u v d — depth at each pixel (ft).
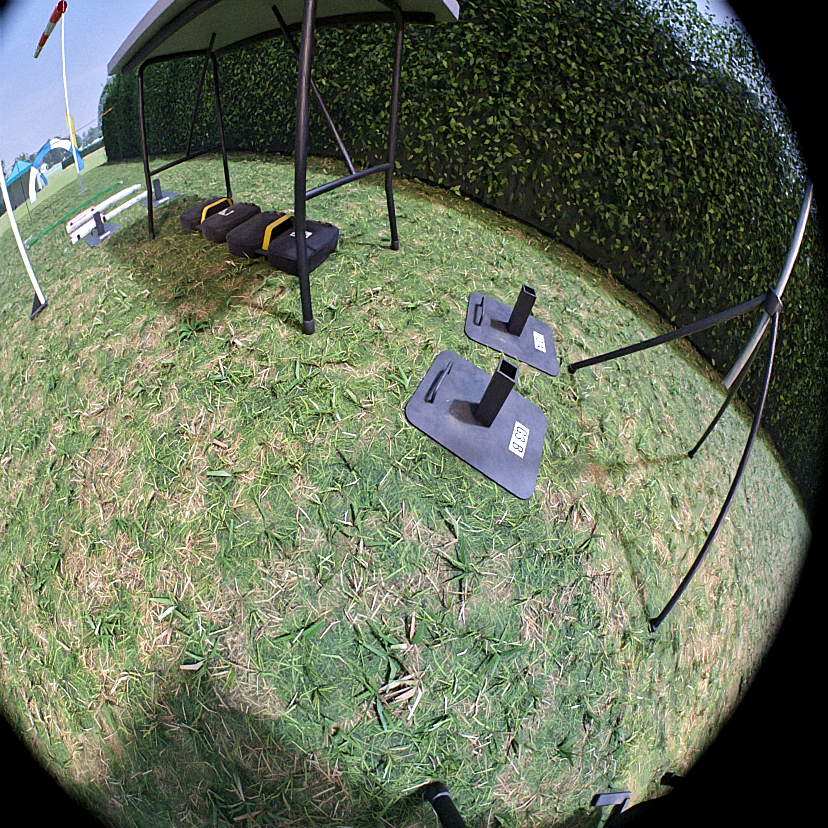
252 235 2.753
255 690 0.746
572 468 1.555
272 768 0.505
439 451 1.617
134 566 0.945
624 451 1.633
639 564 1.045
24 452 0.988
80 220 4.088
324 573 1.147
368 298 2.510
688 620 0.610
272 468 1.456
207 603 0.952
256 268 2.713
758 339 0.480
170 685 0.636
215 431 1.546
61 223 4.462
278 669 0.831
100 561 0.880
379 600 1.086
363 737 0.664
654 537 1.136
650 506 1.299
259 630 0.930
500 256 3.480
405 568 1.190
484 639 0.940
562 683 0.723
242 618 0.910
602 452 1.633
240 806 0.309
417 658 0.914
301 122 1.361
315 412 1.718
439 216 4.139
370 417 1.733
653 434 1.742
